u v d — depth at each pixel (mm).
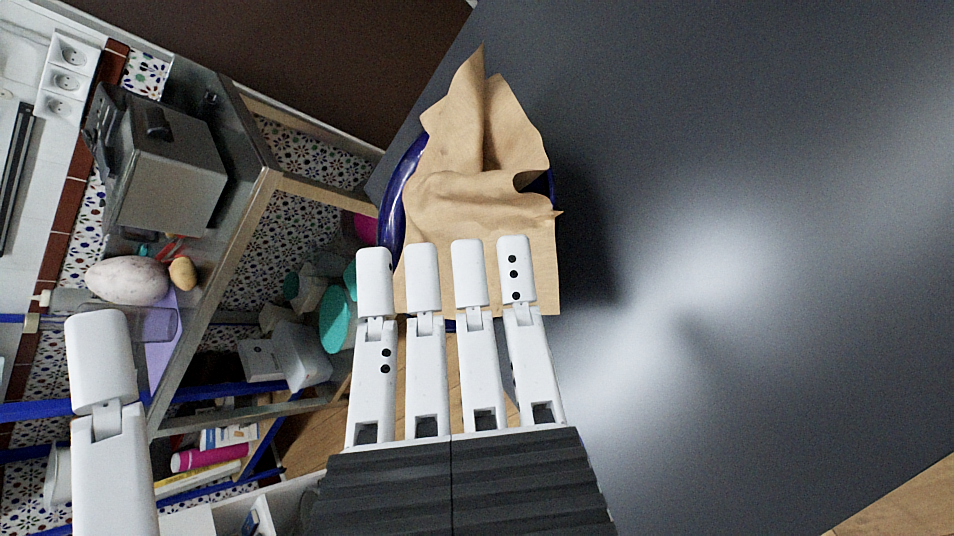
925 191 282
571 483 96
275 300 1831
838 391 296
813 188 322
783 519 304
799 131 334
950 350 264
